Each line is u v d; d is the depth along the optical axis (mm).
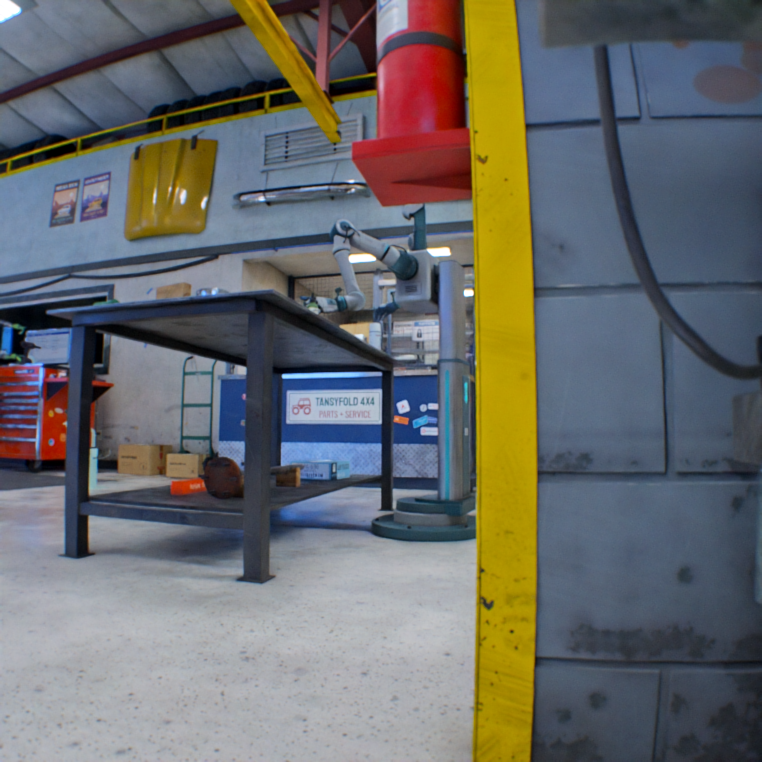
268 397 1654
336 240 2302
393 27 707
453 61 704
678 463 535
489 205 606
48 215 6493
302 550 2029
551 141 597
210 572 1667
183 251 5838
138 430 5816
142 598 1365
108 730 713
